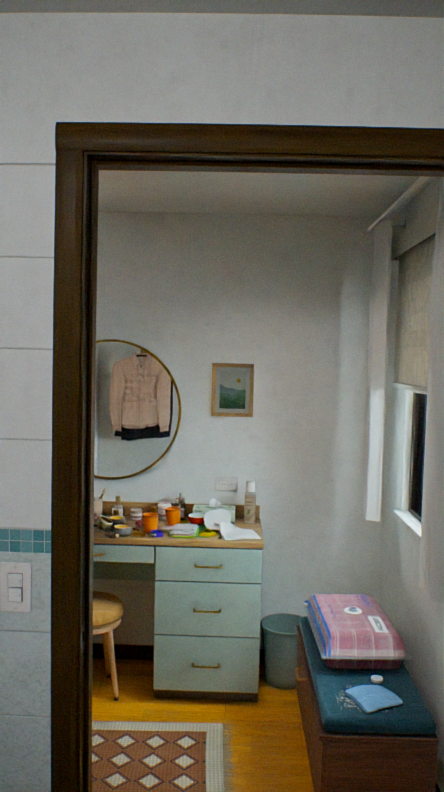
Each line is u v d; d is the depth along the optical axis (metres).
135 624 3.521
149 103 1.413
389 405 3.354
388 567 3.277
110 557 3.034
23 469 1.461
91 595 1.535
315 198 3.024
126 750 2.690
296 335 3.420
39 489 1.463
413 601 2.805
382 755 2.142
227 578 3.026
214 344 3.433
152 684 3.255
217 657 3.047
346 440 3.442
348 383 3.426
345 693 2.307
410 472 3.028
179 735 2.812
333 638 2.474
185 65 1.407
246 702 3.105
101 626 3.011
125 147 1.406
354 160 1.418
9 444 1.459
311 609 2.838
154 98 1.412
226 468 3.465
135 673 3.365
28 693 1.488
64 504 1.448
